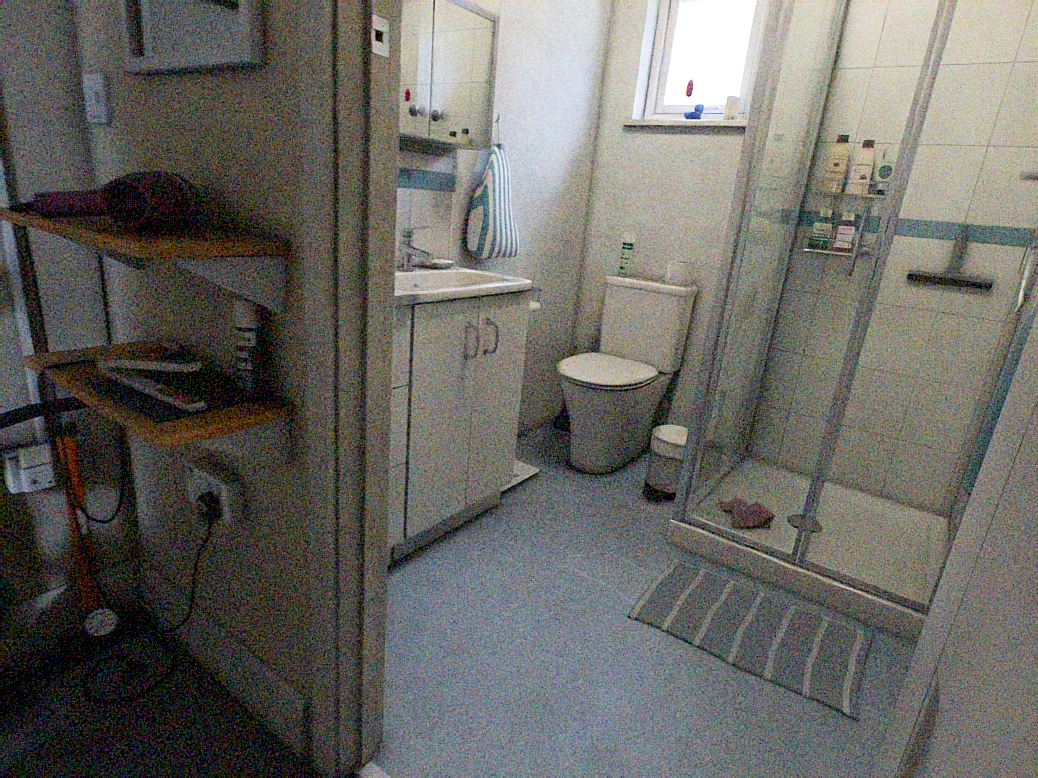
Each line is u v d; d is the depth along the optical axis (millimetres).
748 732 1338
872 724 1391
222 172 964
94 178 1242
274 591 1141
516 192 2403
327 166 794
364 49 788
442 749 1228
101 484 1404
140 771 1126
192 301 1104
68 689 1285
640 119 2626
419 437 1695
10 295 1179
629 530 2131
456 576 1785
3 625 1022
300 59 779
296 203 868
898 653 1635
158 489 1368
